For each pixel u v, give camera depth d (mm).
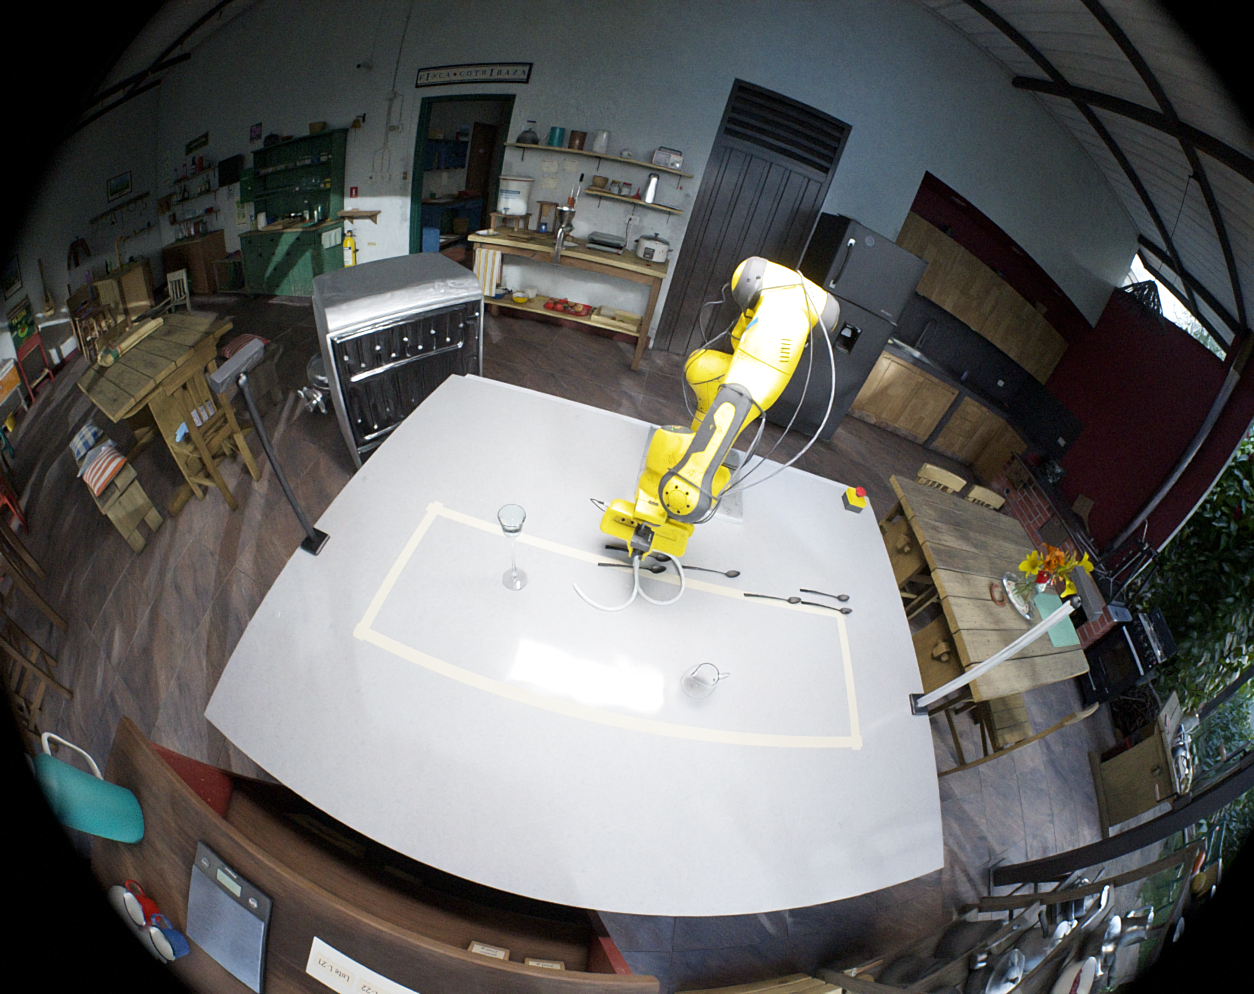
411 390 1567
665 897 410
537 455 1095
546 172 2533
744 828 528
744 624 873
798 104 2002
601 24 1624
